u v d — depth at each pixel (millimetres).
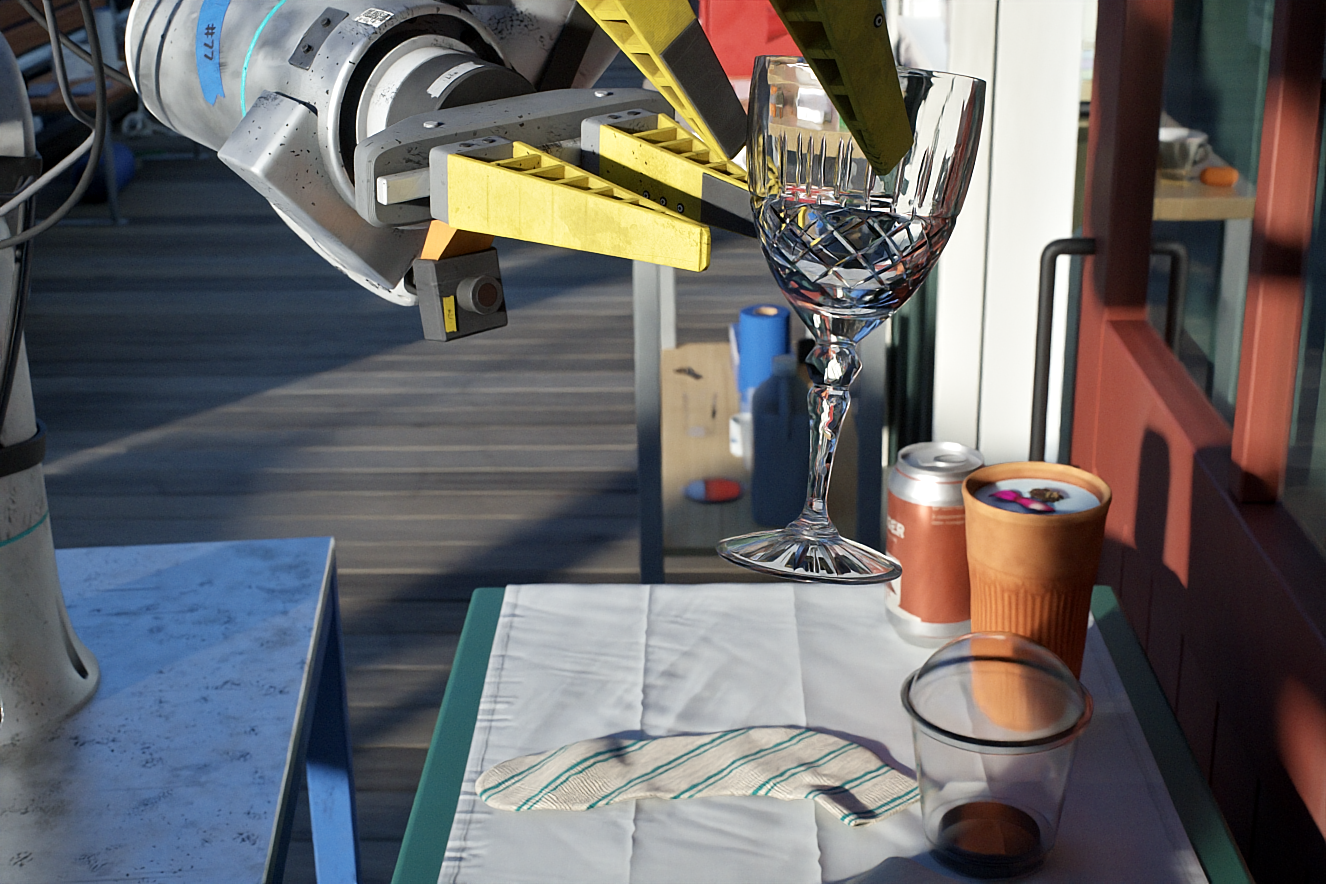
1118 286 1637
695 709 1143
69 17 7371
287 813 1115
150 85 891
